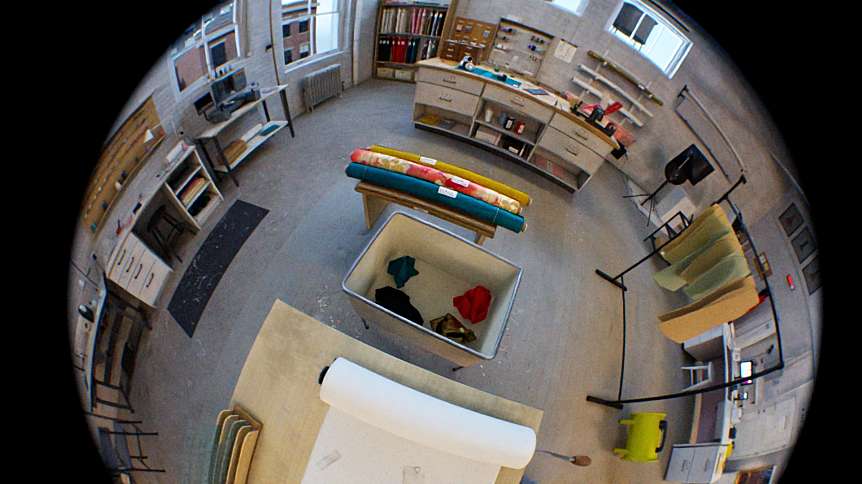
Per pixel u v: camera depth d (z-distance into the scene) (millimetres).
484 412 541
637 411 1571
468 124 2400
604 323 1825
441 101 1921
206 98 664
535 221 2090
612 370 1671
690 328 971
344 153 2018
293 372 487
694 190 2566
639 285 2146
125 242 464
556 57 2030
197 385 999
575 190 2394
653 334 1938
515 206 1312
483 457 408
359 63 2510
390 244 1103
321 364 510
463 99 1836
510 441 417
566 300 1820
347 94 2665
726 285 624
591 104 2555
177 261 1239
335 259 1575
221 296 1282
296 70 1593
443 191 1251
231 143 1416
